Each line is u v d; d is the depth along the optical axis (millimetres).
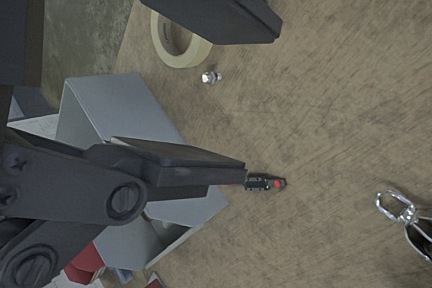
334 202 327
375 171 287
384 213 276
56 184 51
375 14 251
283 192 371
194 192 87
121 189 63
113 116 428
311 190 343
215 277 530
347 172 307
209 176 79
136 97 476
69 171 52
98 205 58
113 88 461
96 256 867
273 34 90
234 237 462
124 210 65
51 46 2834
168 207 387
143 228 614
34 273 55
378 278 317
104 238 561
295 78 317
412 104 251
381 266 311
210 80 366
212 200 434
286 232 387
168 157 69
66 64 2716
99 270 876
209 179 79
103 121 413
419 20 232
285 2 301
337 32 275
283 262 405
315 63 297
